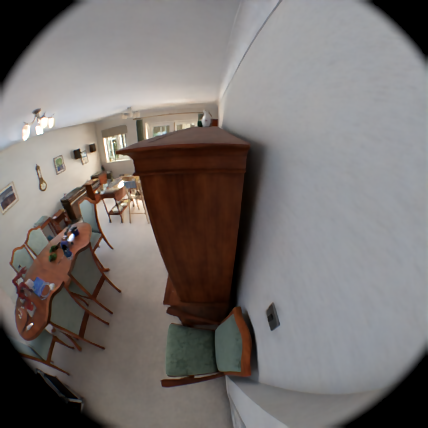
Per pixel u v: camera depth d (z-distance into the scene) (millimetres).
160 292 1723
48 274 816
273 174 458
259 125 553
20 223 1071
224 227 640
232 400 438
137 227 2864
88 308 1217
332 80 149
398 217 88
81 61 340
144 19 240
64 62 234
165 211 578
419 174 56
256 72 495
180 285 872
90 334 914
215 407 507
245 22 339
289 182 358
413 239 64
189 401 550
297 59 215
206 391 685
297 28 156
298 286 295
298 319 265
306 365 173
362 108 115
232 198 571
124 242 2454
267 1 157
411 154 62
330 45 110
